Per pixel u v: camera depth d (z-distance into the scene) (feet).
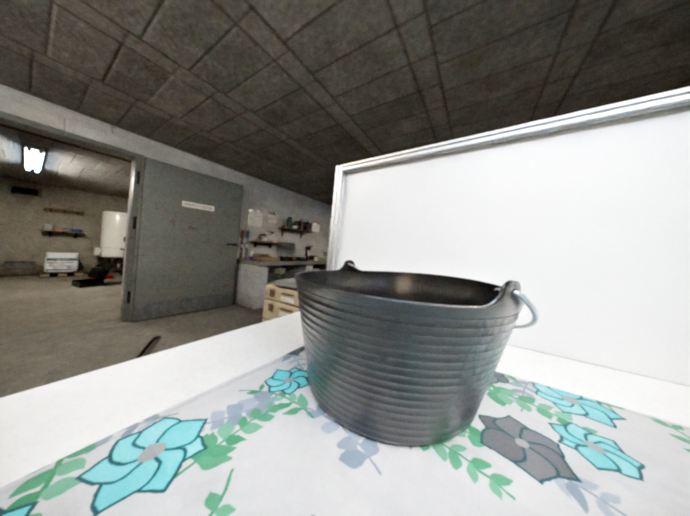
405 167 2.242
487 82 3.720
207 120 5.315
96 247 14.708
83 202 14.042
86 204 14.161
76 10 2.906
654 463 0.734
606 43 2.960
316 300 0.781
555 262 1.576
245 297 8.496
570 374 1.301
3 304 7.220
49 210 12.931
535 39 2.959
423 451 0.732
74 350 4.531
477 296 1.204
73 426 0.757
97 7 2.854
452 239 1.965
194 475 0.616
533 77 3.569
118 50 3.486
